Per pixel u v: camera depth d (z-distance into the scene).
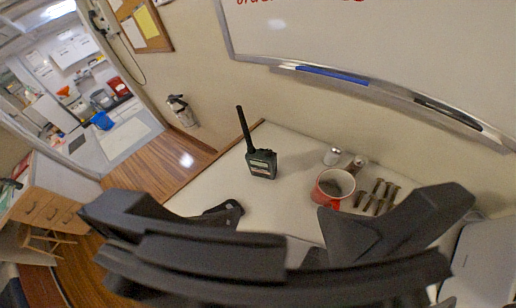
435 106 0.169
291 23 0.236
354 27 0.181
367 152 0.394
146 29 0.488
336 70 0.264
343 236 0.072
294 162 0.448
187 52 0.509
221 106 0.698
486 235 0.107
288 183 0.407
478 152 0.161
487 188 0.164
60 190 0.734
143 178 1.337
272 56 0.329
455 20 0.072
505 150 0.088
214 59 0.466
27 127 2.245
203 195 0.416
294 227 0.327
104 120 1.880
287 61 0.314
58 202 0.683
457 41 0.092
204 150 1.467
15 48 0.823
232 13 0.276
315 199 0.339
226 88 0.564
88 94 2.340
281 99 0.450
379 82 0.227
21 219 0.465
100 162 1.567
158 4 0.331
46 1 0.446
